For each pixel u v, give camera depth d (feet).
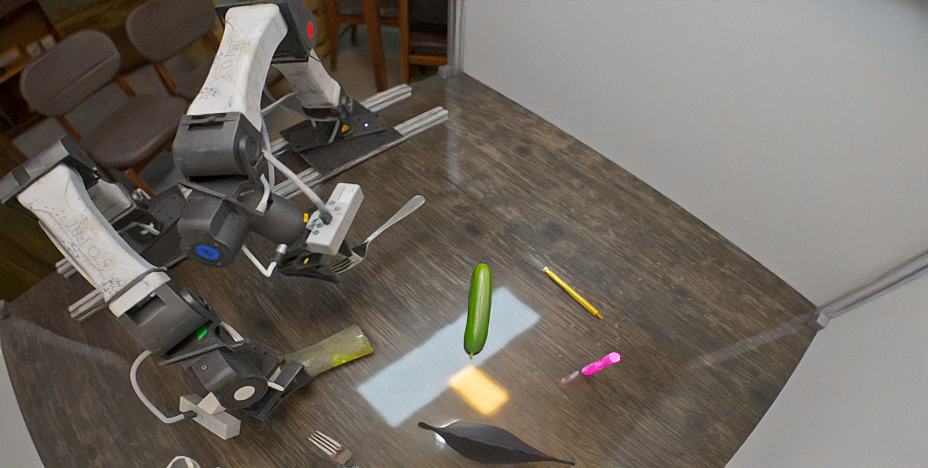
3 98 5.799
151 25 4.072
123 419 1.705
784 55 1.638
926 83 1.187
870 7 1.190
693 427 1.893
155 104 4.500
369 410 1.906
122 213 1.837
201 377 1.169
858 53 1.359
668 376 2.070
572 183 2.864
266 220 1.432
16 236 2.945
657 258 2.527
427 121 3.040
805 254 2.215
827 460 1.154
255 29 1.351
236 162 1.218
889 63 1.274
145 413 1.749
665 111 2.392
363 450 1.781
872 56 1.317
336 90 2.385
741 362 2.116
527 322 2.242
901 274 1.661
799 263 2.286
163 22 4.222
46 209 0.996
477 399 1.974
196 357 1.225
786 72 1.685
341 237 1.404
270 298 2.235
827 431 1.321
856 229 1.854
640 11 2.050
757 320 2.280
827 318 2.197
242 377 1.220
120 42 6.626
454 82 3.500
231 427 1.381
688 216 2.743
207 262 1.265
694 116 2.261
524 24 2.725
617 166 2.989
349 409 1.901
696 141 2.363
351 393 1.952
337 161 2.729
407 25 5.092
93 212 1.118
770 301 2.362
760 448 1.645
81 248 1.049
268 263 2.369
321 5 6.714
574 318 2.266
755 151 2.097
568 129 3.143
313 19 1.724
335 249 1.371
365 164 2.877
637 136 2.689
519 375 2.059
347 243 1.803
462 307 2.278
